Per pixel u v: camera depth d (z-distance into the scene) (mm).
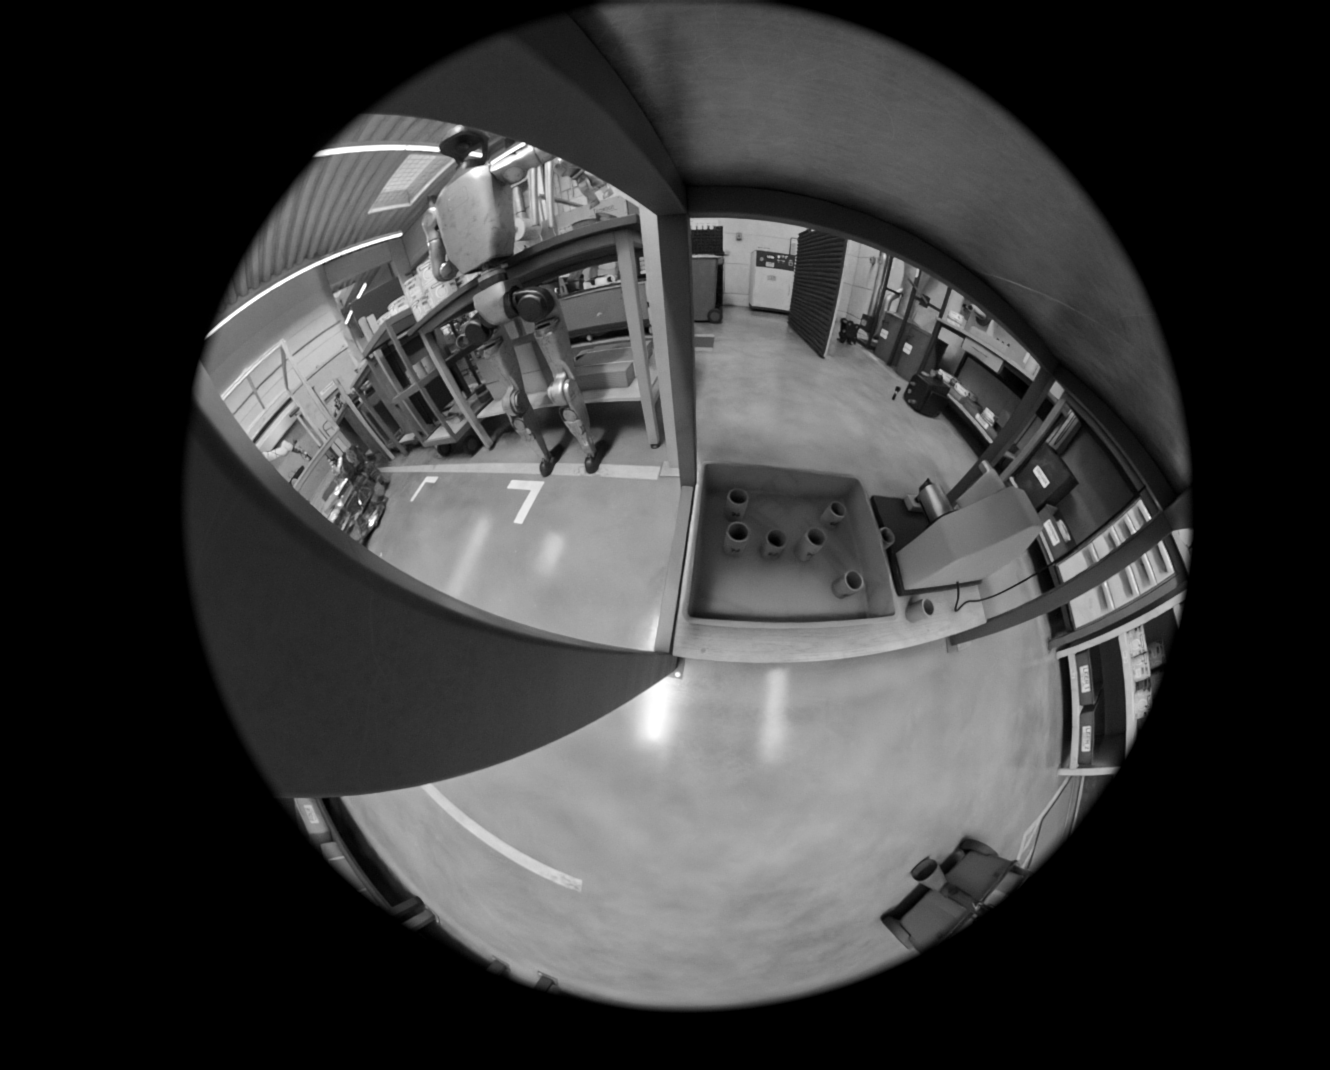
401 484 1061
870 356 2052
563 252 387
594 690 92
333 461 2691
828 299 1398
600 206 1250
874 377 1608
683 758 369
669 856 167
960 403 1062
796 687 460
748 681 485
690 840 206
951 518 293
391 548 716
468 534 774
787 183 105
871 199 76
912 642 340
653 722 430
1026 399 178
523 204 1619
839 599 430
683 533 578
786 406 1202
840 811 200
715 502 602
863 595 426
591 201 326
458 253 215
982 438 1100
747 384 1364
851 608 414
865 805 187
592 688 90
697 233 1845
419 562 679
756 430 1065
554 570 686
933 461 935
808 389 1344
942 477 859
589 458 911
